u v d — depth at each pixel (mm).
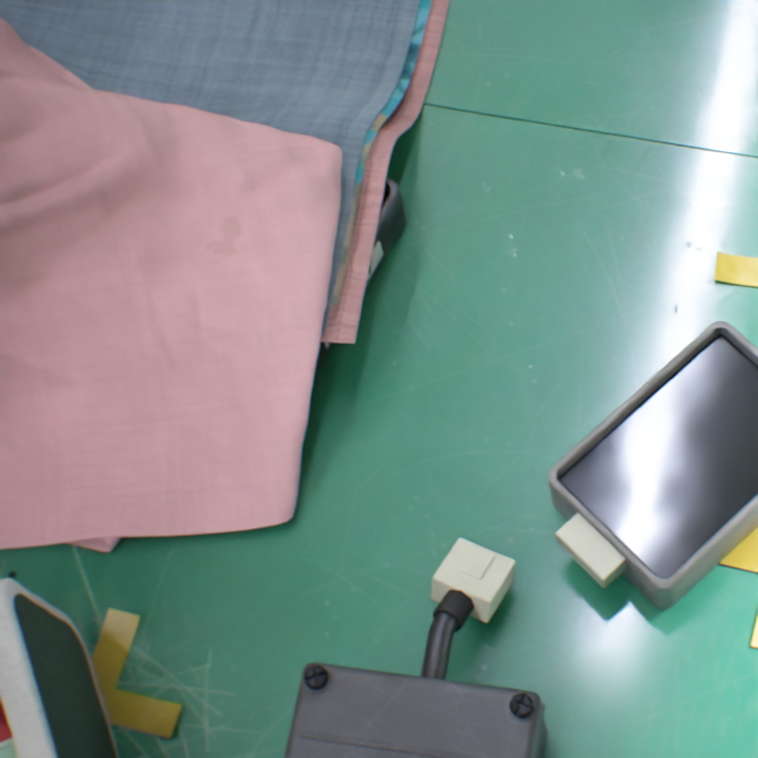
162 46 766
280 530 673
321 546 670
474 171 734
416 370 698
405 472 680
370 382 697
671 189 725
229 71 759
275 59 759
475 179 733
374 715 595
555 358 696
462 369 697
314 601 661
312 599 661
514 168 734
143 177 651
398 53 757
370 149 710
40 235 650
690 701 636
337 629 655
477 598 631
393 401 693
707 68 749
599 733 633
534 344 699
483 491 675
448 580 634
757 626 645
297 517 675
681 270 709
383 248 711
